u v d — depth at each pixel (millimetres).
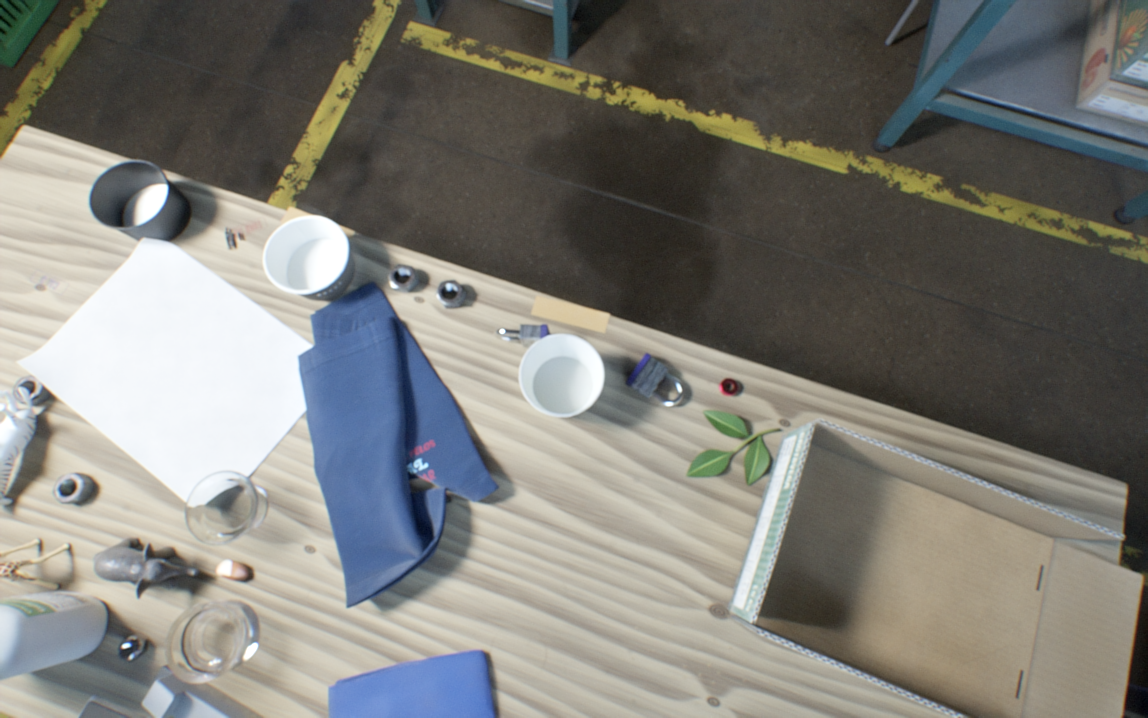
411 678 653
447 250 1711
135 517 703
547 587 687
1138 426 1595
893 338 1653
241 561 692
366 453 694
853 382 1620
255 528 701
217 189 814
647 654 670
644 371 734
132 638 655
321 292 743
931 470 642
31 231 796
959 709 658
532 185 1766
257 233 797
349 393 722
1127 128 1541
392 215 1737
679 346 762
